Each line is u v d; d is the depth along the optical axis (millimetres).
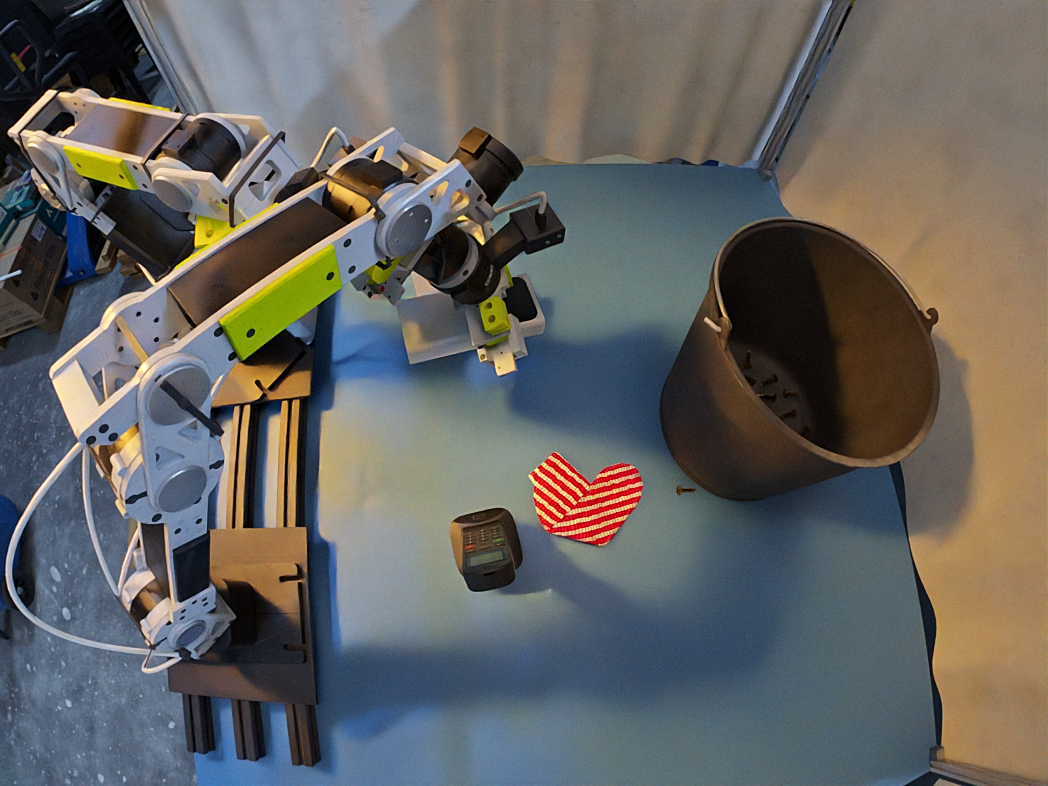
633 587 579
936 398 394
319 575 578
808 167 745
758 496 573
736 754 486
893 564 577
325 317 730
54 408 1592
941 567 521
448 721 511
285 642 501
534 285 754
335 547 594
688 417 547
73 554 1354
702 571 585
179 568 319
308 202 295
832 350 586
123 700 1163
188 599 355
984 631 436
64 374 206
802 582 575
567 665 541
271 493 619
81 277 1823
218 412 665
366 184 297
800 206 809
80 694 1146
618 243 792
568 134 810
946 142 442
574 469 628
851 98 585
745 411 422
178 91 555
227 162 330
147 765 1079
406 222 305
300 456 628
